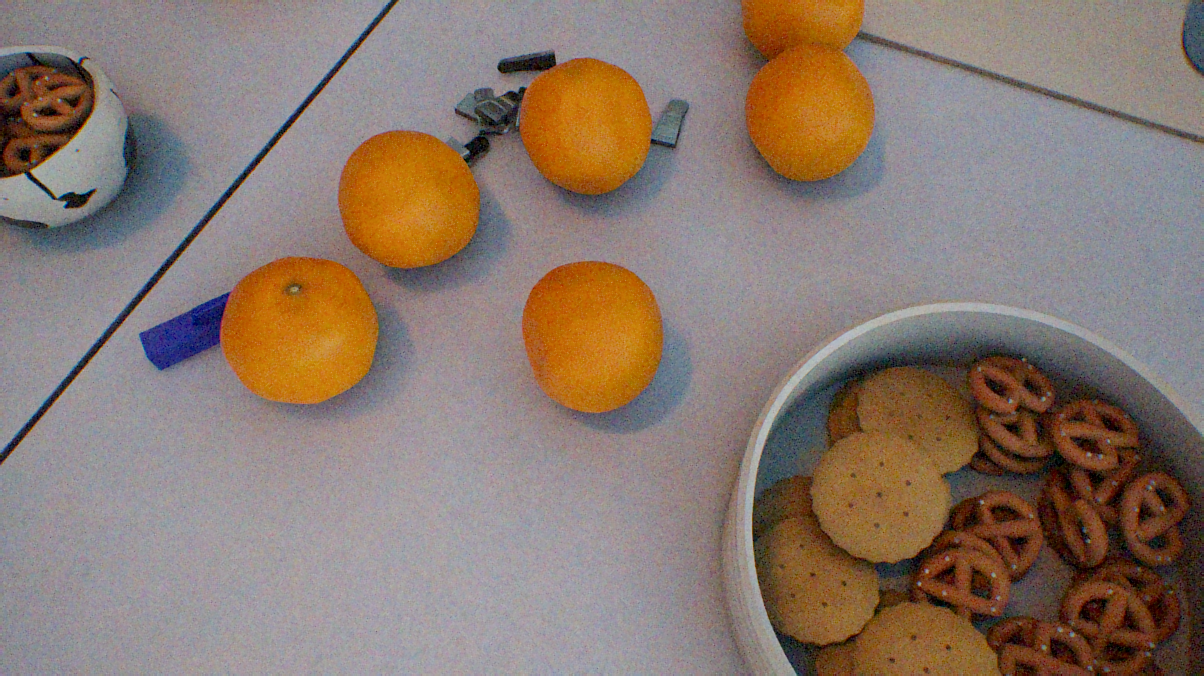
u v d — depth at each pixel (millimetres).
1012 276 383
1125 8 453
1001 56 439
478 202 371
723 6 464
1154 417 307
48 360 371
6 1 475
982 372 322
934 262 387
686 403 357
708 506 336
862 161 414
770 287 382
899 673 281
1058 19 450
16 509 340
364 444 350
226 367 368
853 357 330
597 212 402
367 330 337
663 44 452
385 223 344
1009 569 302
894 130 423
